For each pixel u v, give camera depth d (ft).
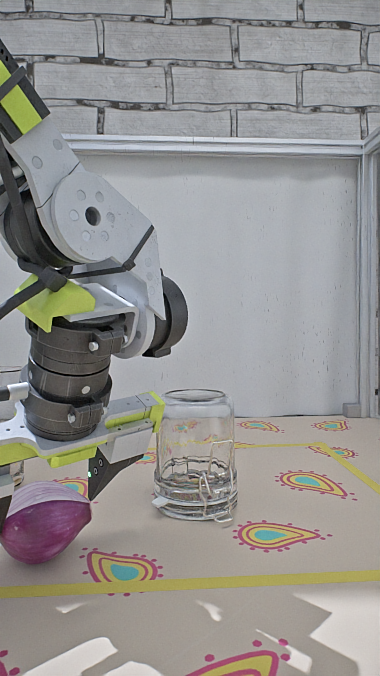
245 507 1.563
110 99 3.139
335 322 3.072
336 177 3.026
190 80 3.168
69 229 0.839
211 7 3.158
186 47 3.158
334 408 3.117
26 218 0.827
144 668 0.839
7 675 0.825
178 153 2.894
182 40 3.154
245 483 1.795
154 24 3.138
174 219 2.969
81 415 0.953
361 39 3.233
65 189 0.831
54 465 1.017
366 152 2.882
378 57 3.246
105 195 0.904
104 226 0.904
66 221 0.834
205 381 3.035
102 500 1.634
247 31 3.180
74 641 0.912
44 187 0.815
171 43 3.150
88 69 3.122
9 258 2.929
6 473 1.025
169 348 1.191
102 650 0.886
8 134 0.750
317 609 1.007
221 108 3.190
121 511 1.538
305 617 0.980
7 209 0.932
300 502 1.602
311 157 2.963
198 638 0.918
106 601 1.042
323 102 3.234
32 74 3.099
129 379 3.019
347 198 3.053
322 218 3.045
